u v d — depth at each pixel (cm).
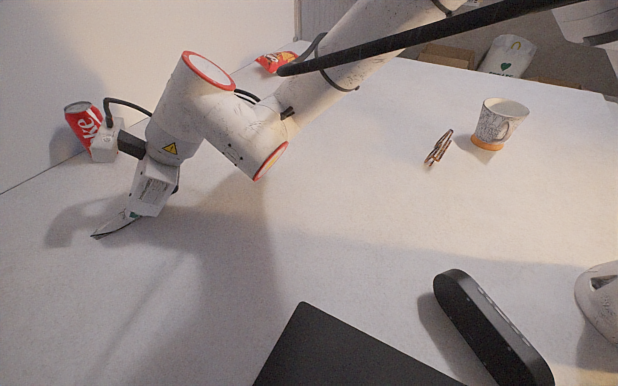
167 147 41.1
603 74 226.2
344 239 48.3
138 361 34.8
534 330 37.7
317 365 34.2
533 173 61.3
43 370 34.0
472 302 33.5
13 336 36.8
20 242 47.4
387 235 48.9
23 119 54.8
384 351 35.4
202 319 38.5
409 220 51.4
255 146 37.7
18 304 39.8
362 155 65.6
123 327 37.7
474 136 69.0
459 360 35.1
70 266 44.2
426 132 72.9
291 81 40.0
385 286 42.1
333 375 33.5
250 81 95.1
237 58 99.9
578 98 87.5
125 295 40.8
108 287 41.7
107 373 33.8
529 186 58.2
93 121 57.3
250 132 37.8
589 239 48.6
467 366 34.6
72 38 57.1
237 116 37.8
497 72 229.9
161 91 78.4
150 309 39.4
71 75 59.1
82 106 57.3
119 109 70.1
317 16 201.5
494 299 40.8
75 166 62.0
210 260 45.1
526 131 73.5
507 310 39.6
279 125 41.1
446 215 52.4
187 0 75.9
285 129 42.2
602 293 37.7
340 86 36.5
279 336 37.0
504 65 225.3
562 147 68.4
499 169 62.2
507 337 30.5
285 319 38.5
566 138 71.3
